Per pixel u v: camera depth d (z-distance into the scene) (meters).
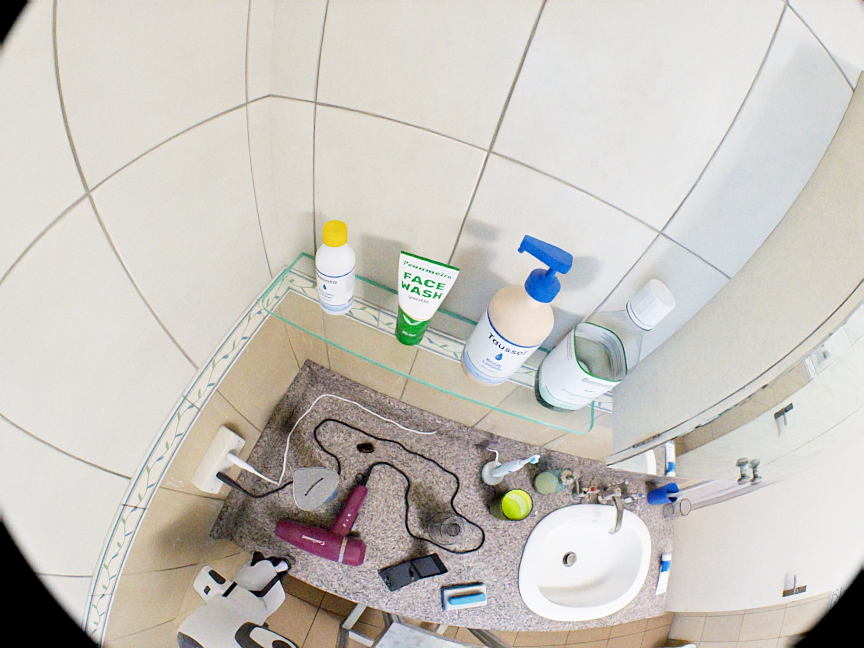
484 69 0.227
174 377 0.283
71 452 0.104
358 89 0.266
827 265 0.128
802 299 0.155
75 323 0.127
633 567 0.566
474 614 0.448
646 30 0.156
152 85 0.136
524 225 0.326
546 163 0.271
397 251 0.405
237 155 0.287
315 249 0.453
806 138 0.133
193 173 0.233
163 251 0.228
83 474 0.113
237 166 0.295
